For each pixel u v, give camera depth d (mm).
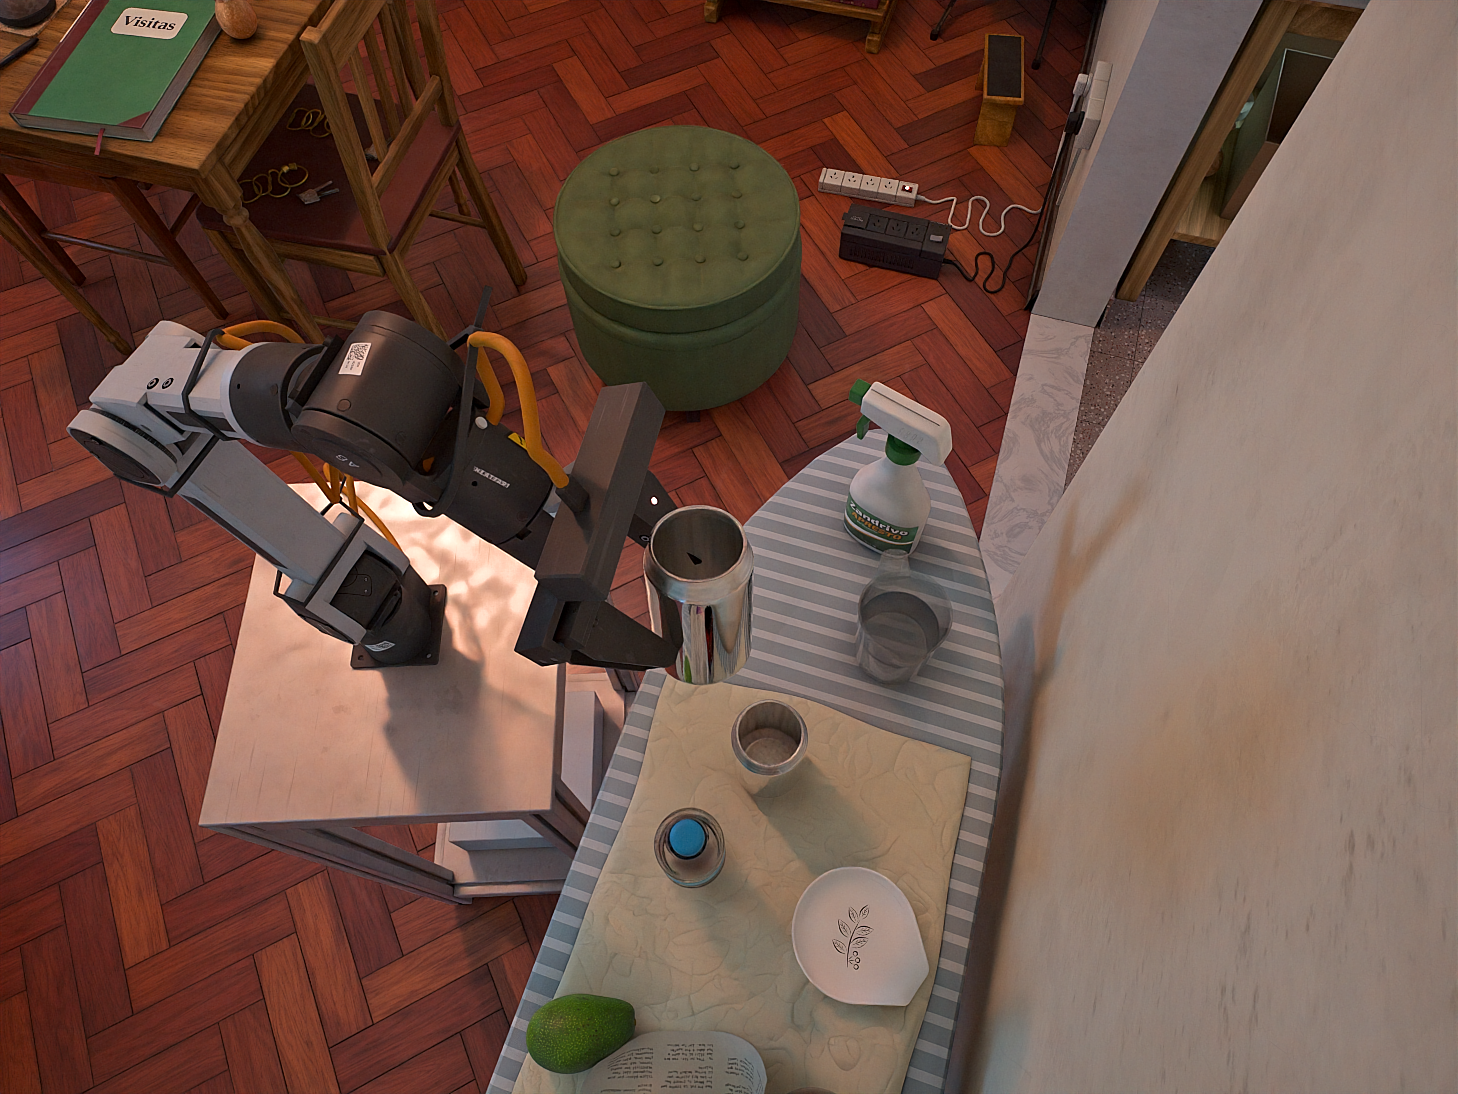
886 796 863
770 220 1780
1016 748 1004
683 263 1726
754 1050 741
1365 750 362
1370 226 489
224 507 709
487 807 897
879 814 857
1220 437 628
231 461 705
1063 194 2230
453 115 1873
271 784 911
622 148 1864
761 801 864
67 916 1662
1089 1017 573
